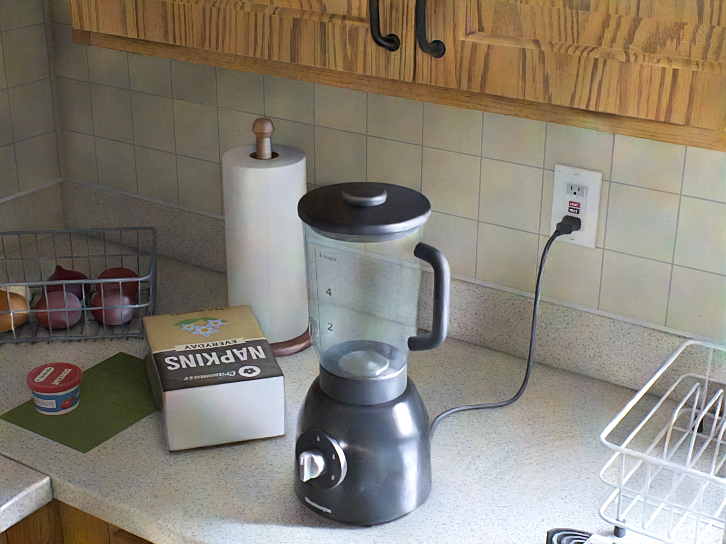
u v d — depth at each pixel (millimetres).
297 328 1767
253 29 1437
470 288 1757
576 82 1222
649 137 1219
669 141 1208
